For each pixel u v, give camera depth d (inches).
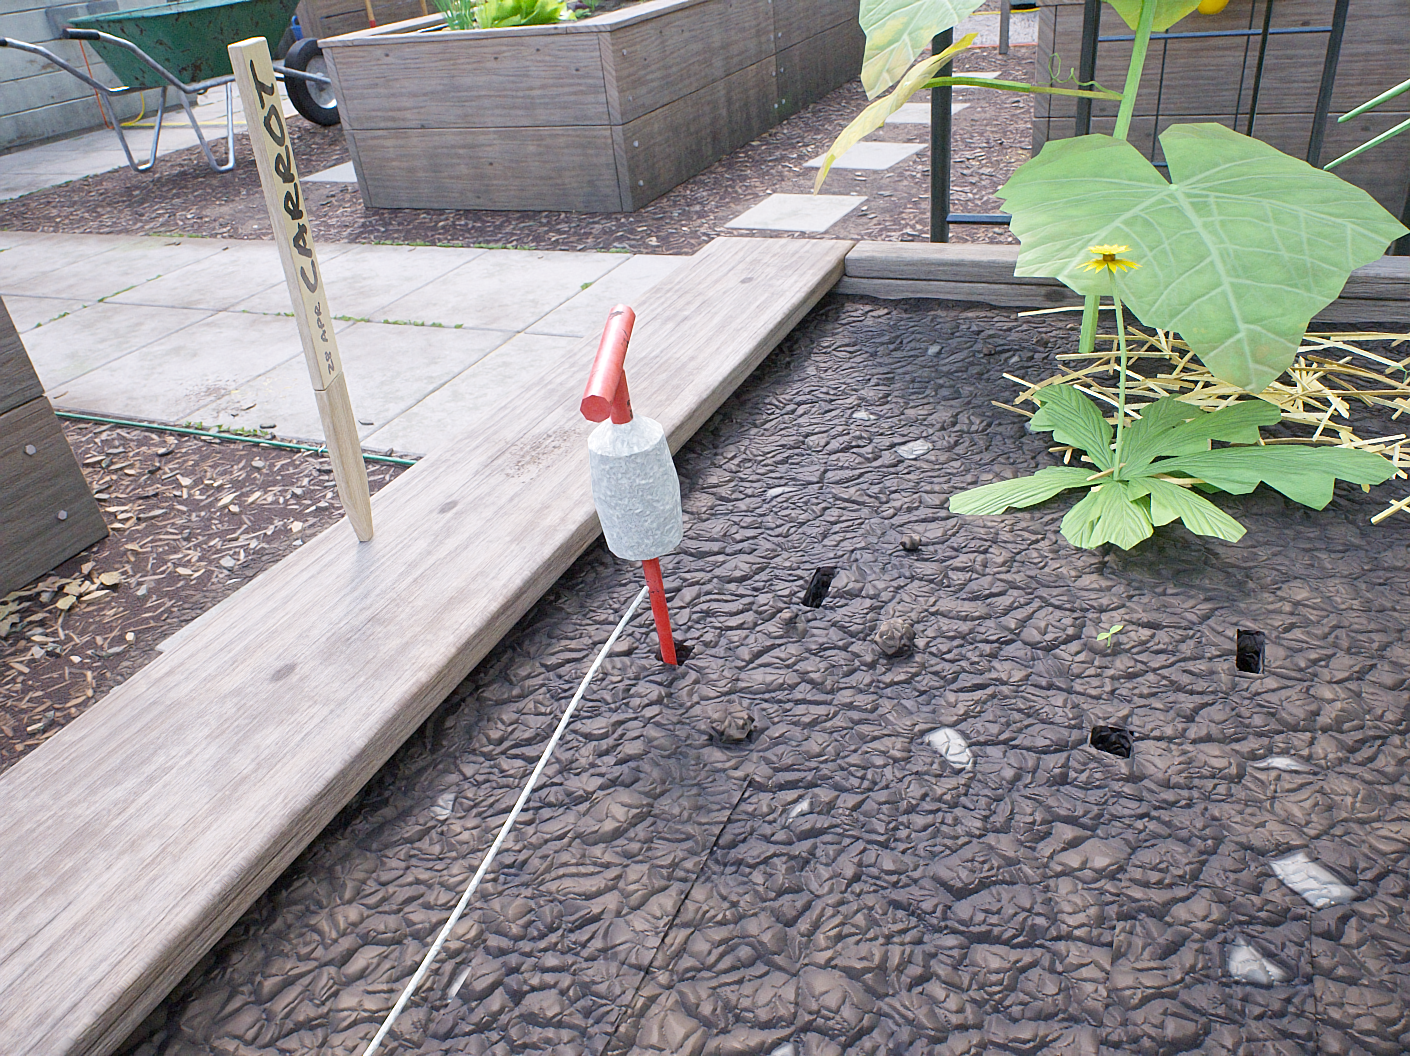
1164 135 26.07
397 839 16.54
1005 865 14.88
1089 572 20.99
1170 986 12.96
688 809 16.31
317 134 187.92
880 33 28.25
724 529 23.72
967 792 16.17
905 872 14.98
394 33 128.56
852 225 107.03
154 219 141.19
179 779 16.08
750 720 17.81
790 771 16.81
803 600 21.24
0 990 13.08
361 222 127.98
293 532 63.20
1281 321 21.98
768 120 151.28
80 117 213.52
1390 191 89.18
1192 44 89.52
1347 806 15.31
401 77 122.53
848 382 29.62
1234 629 18.76
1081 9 91.49
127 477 72.28
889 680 18.79
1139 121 94.10
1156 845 14.92
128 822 15.39
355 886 15.73
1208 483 23.09
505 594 19.61
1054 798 16.01
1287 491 21.62
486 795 17.23
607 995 13.63
